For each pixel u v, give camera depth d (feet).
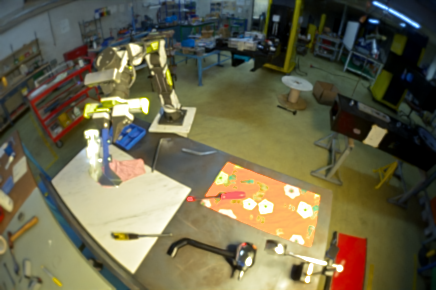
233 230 1.875
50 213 1.646
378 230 4.306
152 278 1.378
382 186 5.676
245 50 6.566
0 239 0.830
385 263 3.380
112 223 1.747
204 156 2.671
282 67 12.702
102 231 1.643
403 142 3.883
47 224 1.506
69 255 1.330
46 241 1.324
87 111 1.177
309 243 1.746
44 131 6.383
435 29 5.288
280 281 1.441
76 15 10.193
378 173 6.199
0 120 6.265
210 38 11.669
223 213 2.023
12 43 5.144
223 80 11.429
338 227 4.577
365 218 4.712
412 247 3.477
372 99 12.020
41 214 1.574
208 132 7.510
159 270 1.456
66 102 5.833
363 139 4.625
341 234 4.079
